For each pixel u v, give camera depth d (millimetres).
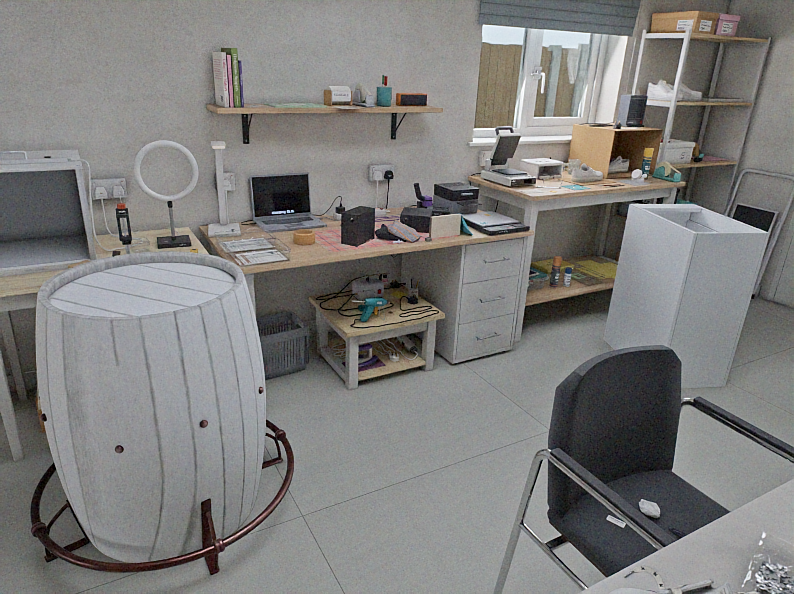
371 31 3011
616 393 1574
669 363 1611
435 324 3034
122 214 2245
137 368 1588
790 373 3261
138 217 2776
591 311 3977
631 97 3729
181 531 1831
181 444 1697
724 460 2504
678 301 2850
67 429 1660
